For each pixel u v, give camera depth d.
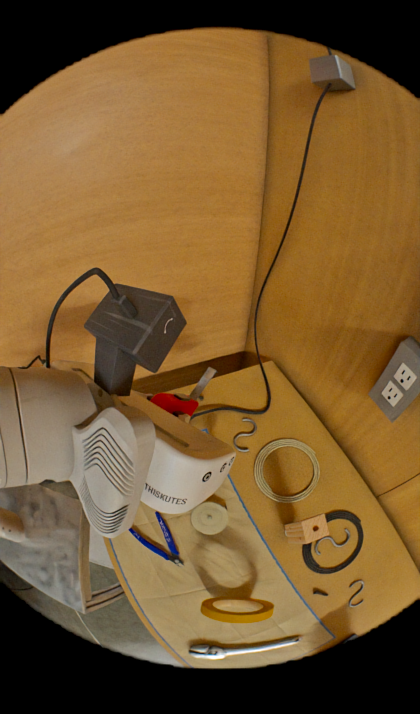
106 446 0.076
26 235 0.273
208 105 0.239
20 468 0.053
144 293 0.141
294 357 0.546
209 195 0.417
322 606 0.109
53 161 0.198
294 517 0.293
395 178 0.152
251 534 0.272
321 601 0.122
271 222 0.477
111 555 0.205
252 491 0.343
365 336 0.324
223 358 0.796
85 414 0.099
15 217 0.228
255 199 0.462
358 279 0.307
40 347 0.452
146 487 0.106
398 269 0.224
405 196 0.154
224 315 0.672
